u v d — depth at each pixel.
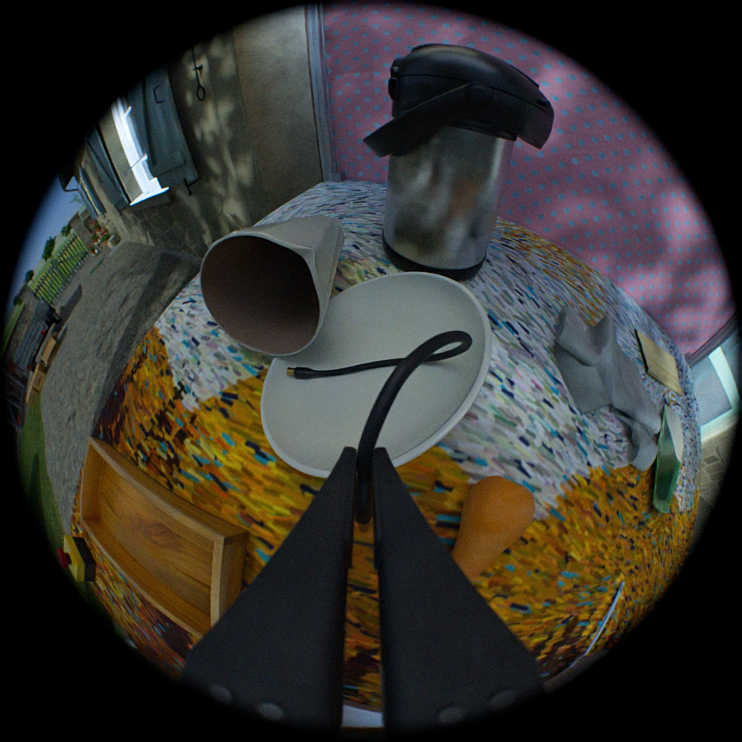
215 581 0.117
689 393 0.217
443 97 0.103
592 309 0.319
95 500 0.143
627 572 0.101
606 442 0.209
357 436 0.184
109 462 0.153
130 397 0.249
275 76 0.358
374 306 0.271
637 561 0.103
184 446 0.222
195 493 0.198
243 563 0.162
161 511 0.172
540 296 0.324
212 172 0.757
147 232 1.726
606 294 0.345
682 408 0.205
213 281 0.203
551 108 0.087
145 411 0.240
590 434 0.218
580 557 0.145
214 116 0.440
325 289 0.199
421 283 0.236
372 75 0.234
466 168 0.175
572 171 0.244
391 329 0.247
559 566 0.147
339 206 0.450
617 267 0.331
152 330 0.308
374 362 0.221
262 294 0.273
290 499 0.203
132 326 1.326
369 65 0.208
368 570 0.171
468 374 0.160
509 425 0.232
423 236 0.268
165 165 0.627
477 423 0.235
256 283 0.266
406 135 0.150
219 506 0.194
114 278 1.822
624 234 0.258
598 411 0.231
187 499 0.193
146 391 0.254
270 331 0.263
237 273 0.233
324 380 0.244
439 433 0.127
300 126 0.672
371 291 0.271
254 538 0.182
